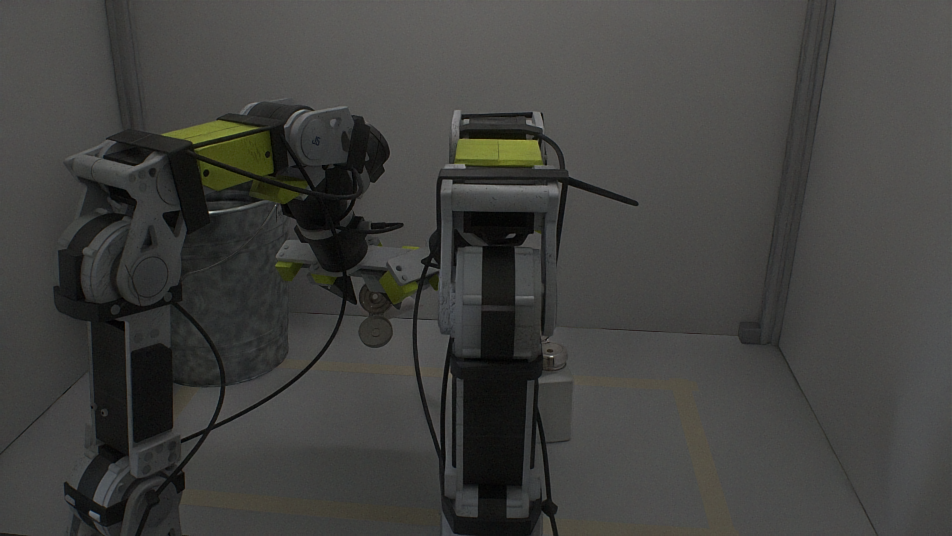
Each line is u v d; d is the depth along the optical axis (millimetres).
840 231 1036
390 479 960
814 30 1099
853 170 1000
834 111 1076
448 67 1198
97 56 1170
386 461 993
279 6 1188
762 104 1173
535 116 724
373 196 1287
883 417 876
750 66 1155
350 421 1074
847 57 1034
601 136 1215
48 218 1073
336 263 823
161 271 611
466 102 1216
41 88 1042
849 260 1000
